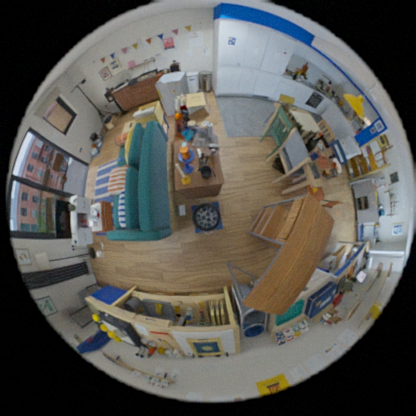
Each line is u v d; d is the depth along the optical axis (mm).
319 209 736
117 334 371
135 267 1530
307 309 653
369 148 891
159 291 1465
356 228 1613
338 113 1470
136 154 1057
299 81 1304
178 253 1599
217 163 1007
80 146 1458
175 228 1664
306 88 1432
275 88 1741
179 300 1276
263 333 766
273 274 655
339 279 653
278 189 1778
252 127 1995
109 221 1437
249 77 1546
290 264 664
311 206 741
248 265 1570
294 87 1546
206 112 1065
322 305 553
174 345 541
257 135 1961
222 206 1726
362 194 1341
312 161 1070
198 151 948
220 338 569
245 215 1704
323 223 715
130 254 1569
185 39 760
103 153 1915
